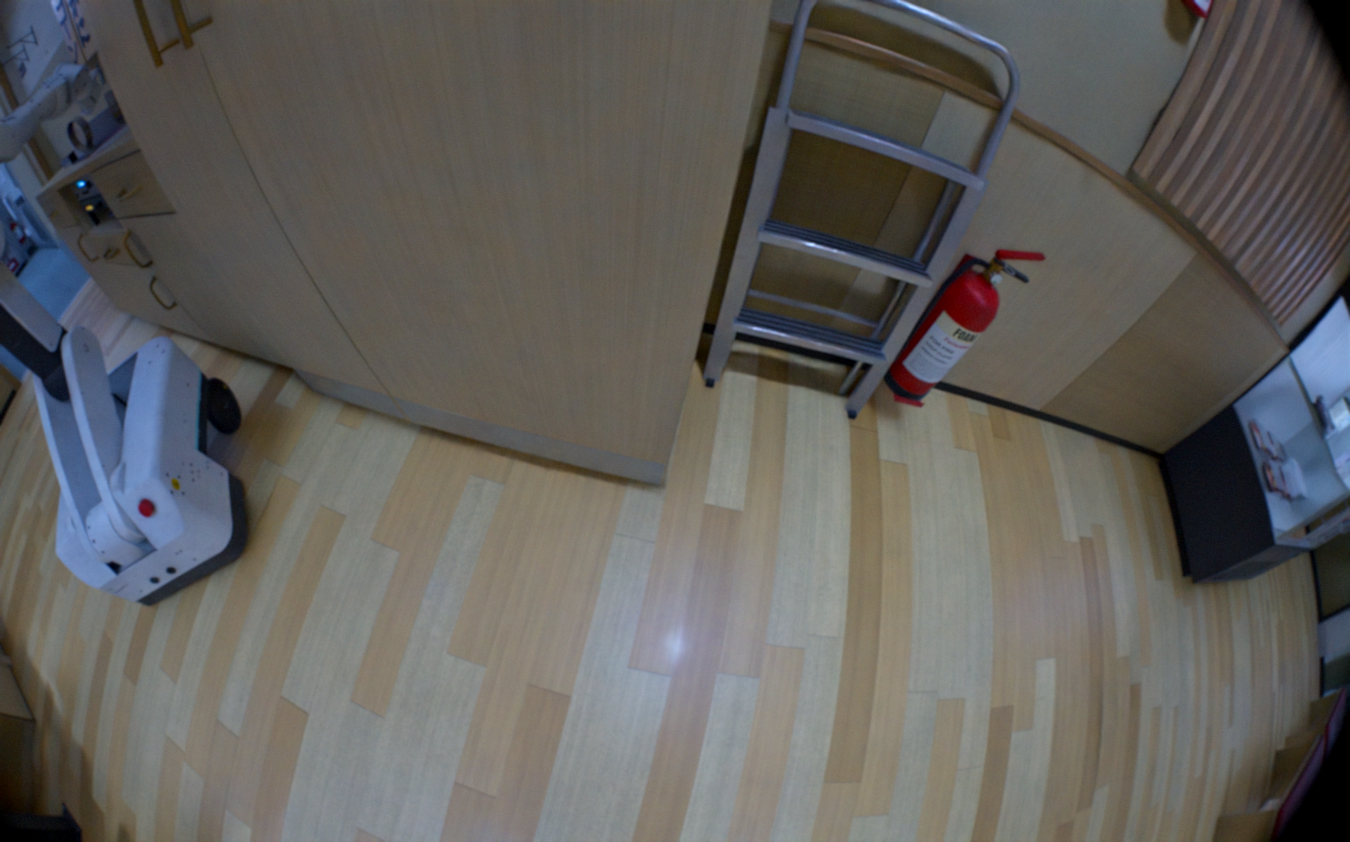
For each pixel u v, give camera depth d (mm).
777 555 942
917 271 795
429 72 294
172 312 980
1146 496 1021
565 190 385
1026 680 730
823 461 1080
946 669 776
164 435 614
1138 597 804
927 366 935
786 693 770
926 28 491
